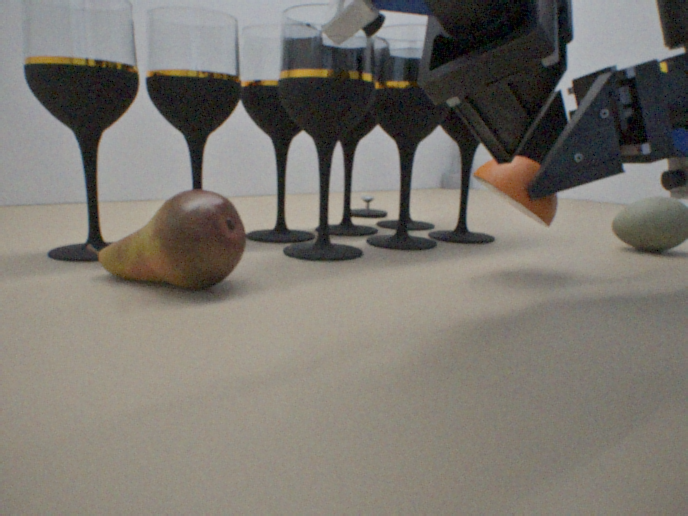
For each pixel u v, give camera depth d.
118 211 0.751
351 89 0.444
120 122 0.845
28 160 0.776
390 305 0.351
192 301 0.346
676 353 0.282
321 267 0.452
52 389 0.221
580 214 0.888
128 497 0.156
